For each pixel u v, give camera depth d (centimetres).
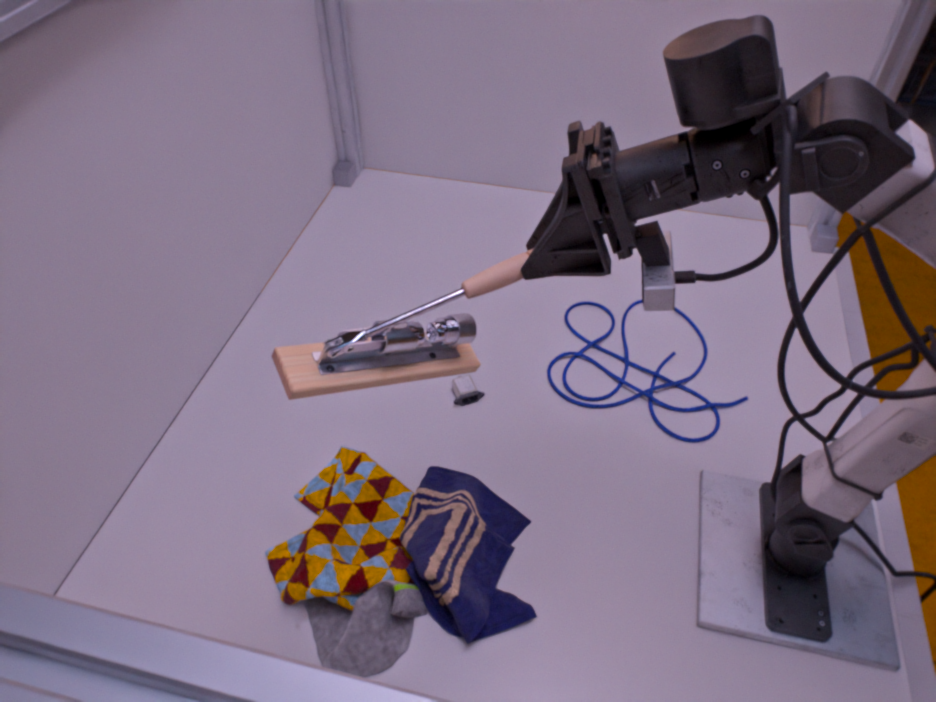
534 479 95.1
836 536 74.8
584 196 52.8
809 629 78.4
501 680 77.0
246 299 117.5
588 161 52.3
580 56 122.0
